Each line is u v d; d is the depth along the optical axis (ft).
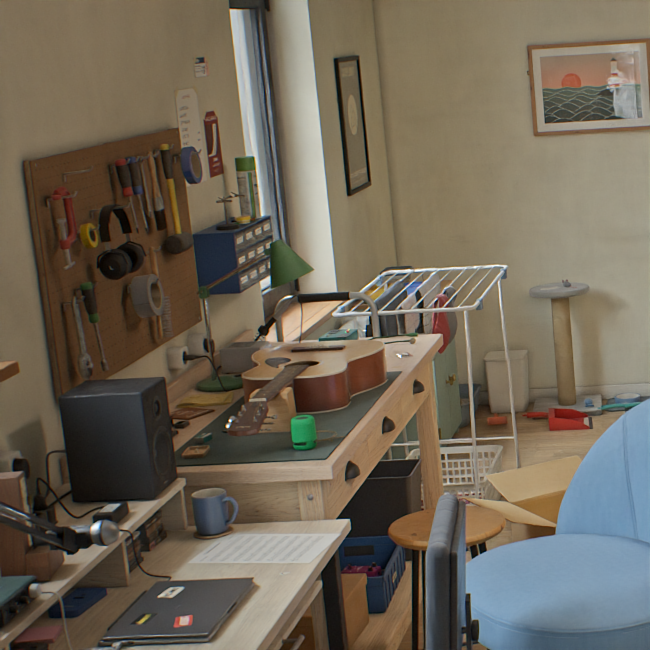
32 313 12.896
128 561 12.126
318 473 13.180
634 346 27.167
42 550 10.791
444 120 26.498
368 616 16.168
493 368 26.616
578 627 12.034
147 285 14.556
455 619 10.779
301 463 13.265
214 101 17.764
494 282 21.004
